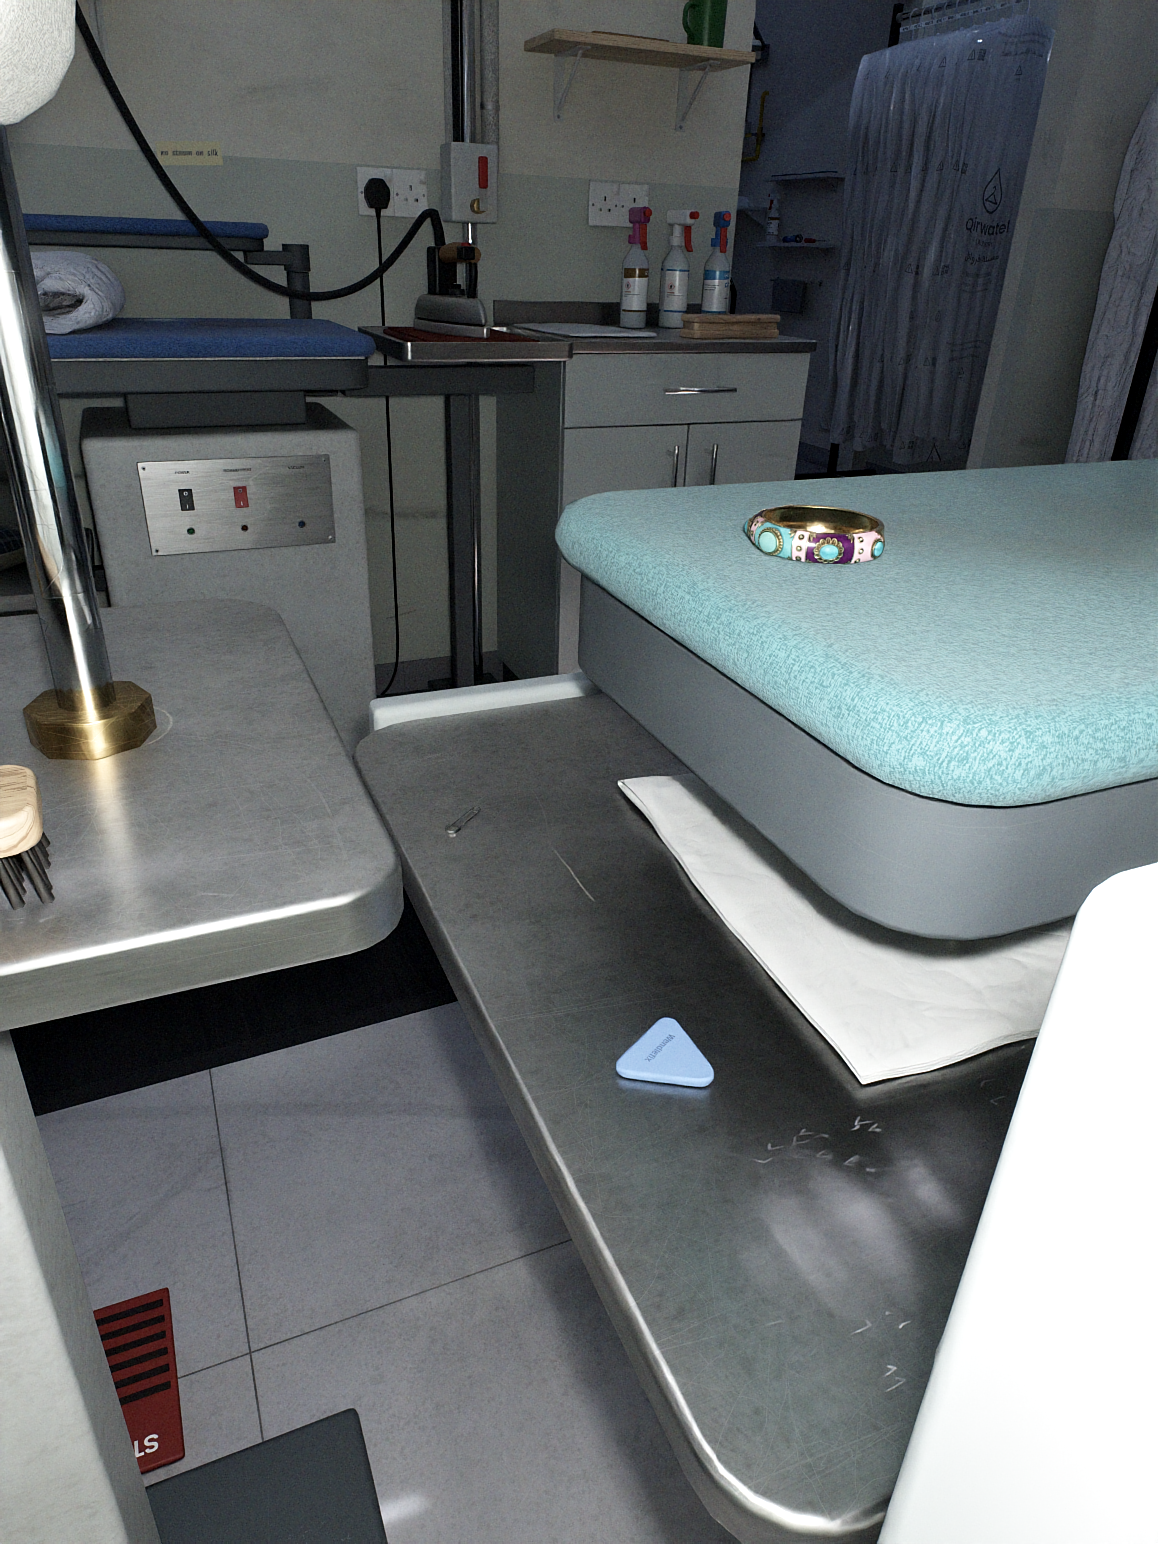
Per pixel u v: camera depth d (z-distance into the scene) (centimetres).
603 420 206.9
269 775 49.1
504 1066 47.1
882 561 50.3
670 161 231.6
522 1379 106.3
